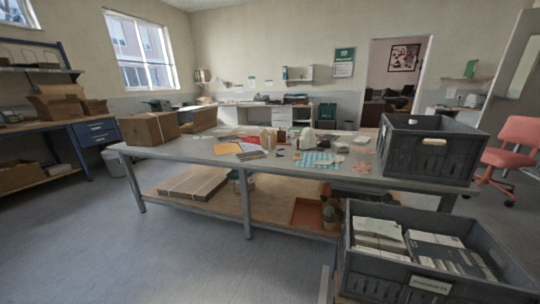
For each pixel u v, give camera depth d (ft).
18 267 5.025
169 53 15.798
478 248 2.914
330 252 5.249
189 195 6.468
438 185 3.370
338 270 3.284
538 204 7.016
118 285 4.511
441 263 2.686
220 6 15.592
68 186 9.090
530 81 8.242
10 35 8.201
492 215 6.512
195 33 17.293
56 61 9.568
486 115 9.151
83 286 4.507
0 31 7.958
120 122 5.727
